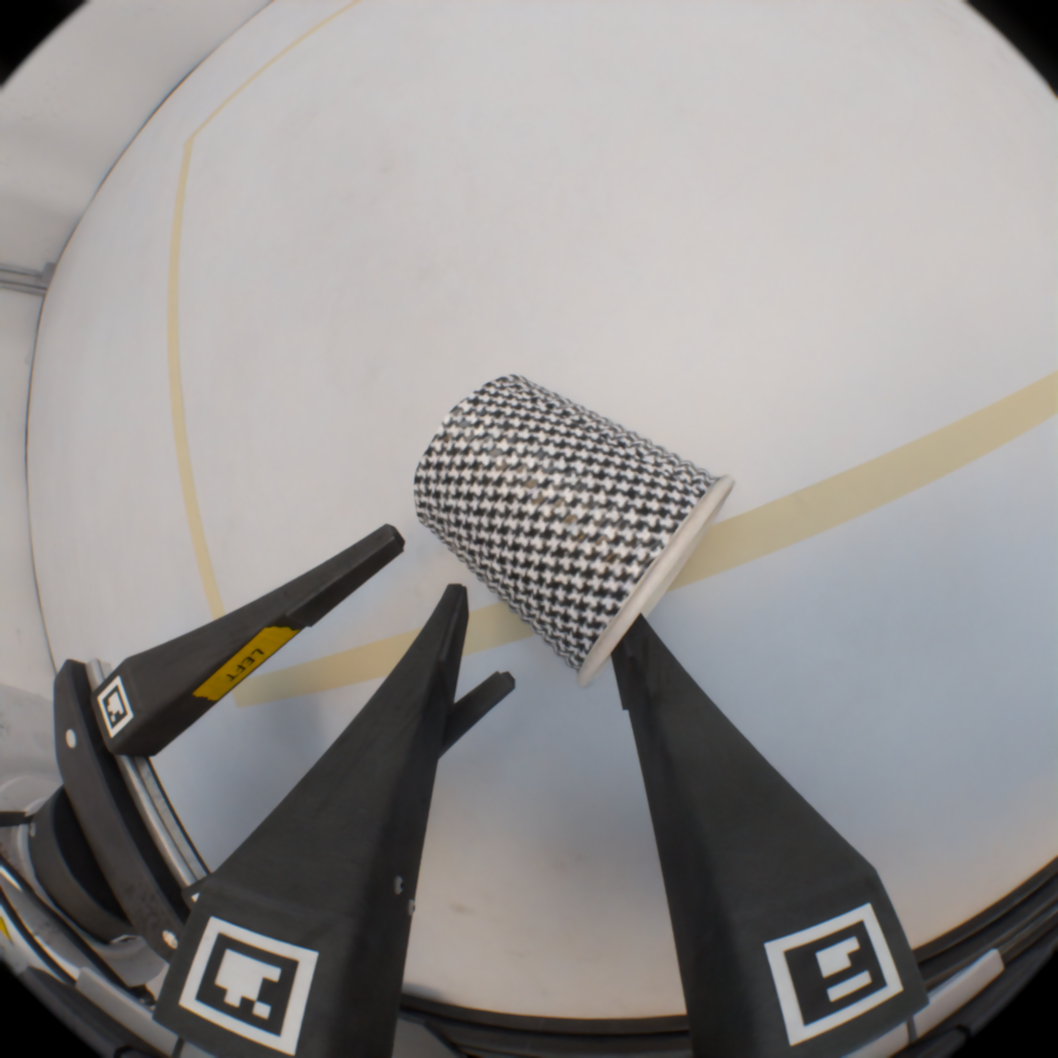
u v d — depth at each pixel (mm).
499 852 164
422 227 162
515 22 143
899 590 114
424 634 90
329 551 181
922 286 103
